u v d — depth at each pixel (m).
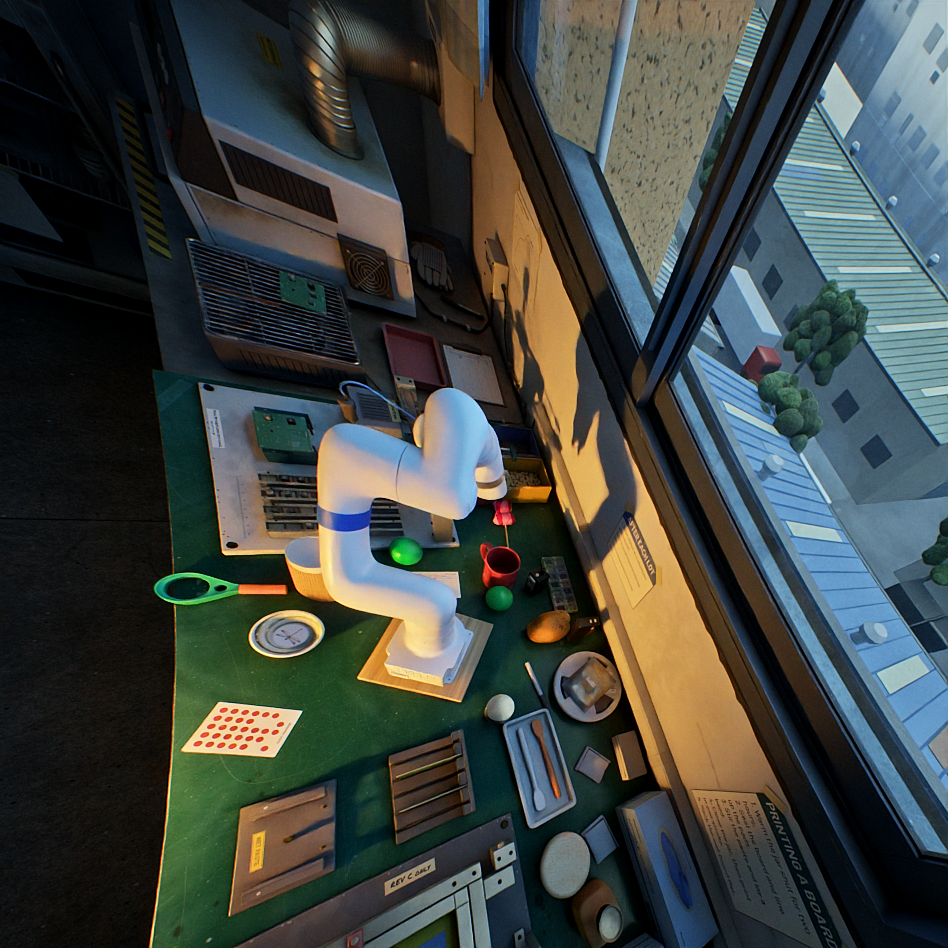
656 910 0.761
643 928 0.789
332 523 0.513
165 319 0.986
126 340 1.655
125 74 1.554
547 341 1.074
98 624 1.275
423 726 0.779
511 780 0.798
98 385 1.553
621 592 0.937
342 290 1.175
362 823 0.691
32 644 1.220
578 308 0.903
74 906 1.068
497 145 1.138
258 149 0.962
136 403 1.570
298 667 0.749
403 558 0.860
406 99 1.697
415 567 0.909
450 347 1.304
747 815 0.672
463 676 0.835
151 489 1.466
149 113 1.121
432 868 0.688
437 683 0.795
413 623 0.642
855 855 0.546
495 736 0.820
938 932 0.474
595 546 1.025
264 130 0.972
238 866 0.625
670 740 0.851
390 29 1.102
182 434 0.853
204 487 0.825
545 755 0.829
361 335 1.185
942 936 0.467
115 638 1.273
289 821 0.659
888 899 0.537
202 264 0.984
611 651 1.046
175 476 0.816
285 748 0.697
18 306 1.577
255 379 1.004
